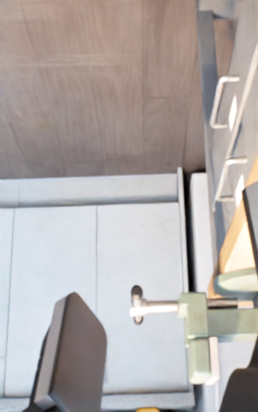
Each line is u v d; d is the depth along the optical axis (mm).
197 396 2409
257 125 691
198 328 893
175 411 2452
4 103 1969
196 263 2312
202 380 915
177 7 1563
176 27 1637
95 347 172
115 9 1563
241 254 834
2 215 2400
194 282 2422
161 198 2480
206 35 1313
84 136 2192
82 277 2302
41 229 2375
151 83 1886
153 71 1826
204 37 1311
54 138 2200
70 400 149
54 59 1755
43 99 1954
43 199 2490
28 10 1557
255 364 105
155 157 2368
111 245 2345
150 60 1773
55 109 2013
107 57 1754
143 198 2482
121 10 1567
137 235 2357
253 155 720
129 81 1872
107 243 2348
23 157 2335
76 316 169
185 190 2682
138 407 2139
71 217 2390
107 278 2298
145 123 2117
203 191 2384
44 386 147
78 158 2357
